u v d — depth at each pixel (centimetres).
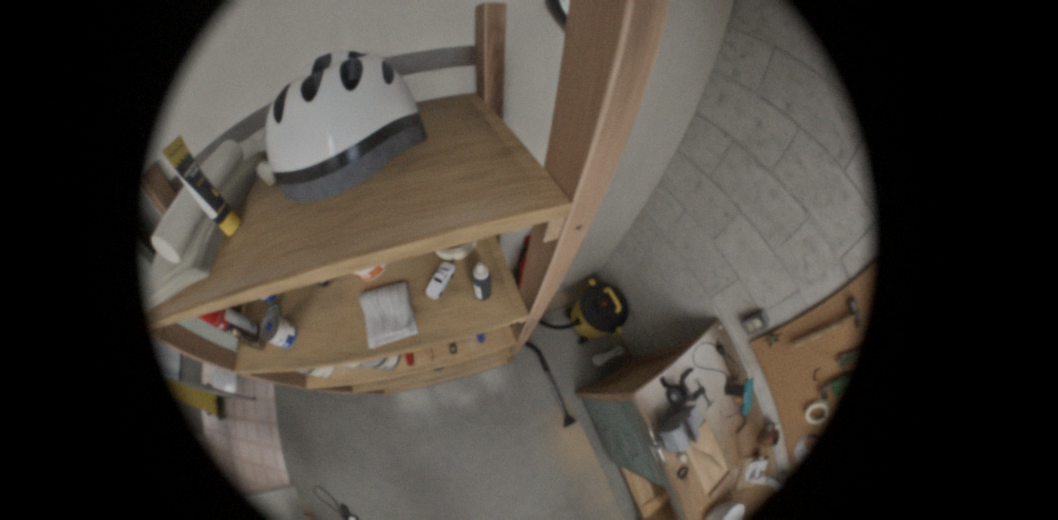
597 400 94.8
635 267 125.9
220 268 12.0
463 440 104.8
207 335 33.1
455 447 101.2
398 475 82.0
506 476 89.8
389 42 26.1
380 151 16.1
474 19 27.8
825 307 20.6
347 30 20.9
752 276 53.8
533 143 55.7
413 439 101.1
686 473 32.3
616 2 7.1
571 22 10.9
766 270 47.4
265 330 29.0
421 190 19.5
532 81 41.7
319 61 14.7
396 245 15.6
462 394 124.9
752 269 53.7
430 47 29.7
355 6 18.2
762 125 37.5
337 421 97.4
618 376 117.8
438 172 21.2
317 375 51.3
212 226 12.9
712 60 42.8
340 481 66.7
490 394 126.1
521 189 19.9
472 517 67.6
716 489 21.7
